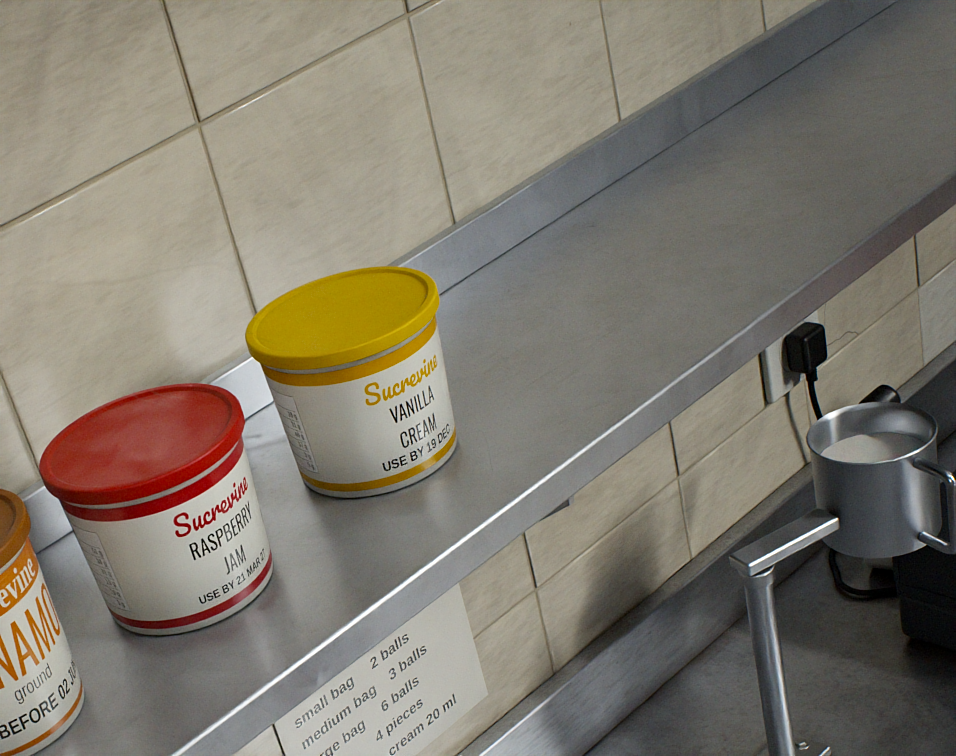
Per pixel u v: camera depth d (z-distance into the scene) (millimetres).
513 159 1246
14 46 963
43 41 974
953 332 1714
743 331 1027
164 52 1029
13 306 1006
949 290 1689
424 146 1186
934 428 1234
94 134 1011
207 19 1042
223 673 865
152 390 949
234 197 1090
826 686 1437
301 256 1139
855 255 1082
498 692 1393
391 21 1140
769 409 1540
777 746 1335
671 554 1499
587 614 1443
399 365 938
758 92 1381
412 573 895
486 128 1220
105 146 1019
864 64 1365
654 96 1329
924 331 1678
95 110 1008
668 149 1329
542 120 1255
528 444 980
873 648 1462
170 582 890
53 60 981
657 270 1137
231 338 1118
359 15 1119
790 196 1179
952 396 1698
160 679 878
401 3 1139
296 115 1106
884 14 1459
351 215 1158
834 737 1380
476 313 1163
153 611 904
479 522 920
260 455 1071
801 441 1587
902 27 1416
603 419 980
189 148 1058
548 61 1243
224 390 919
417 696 1326
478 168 1225
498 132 1229
